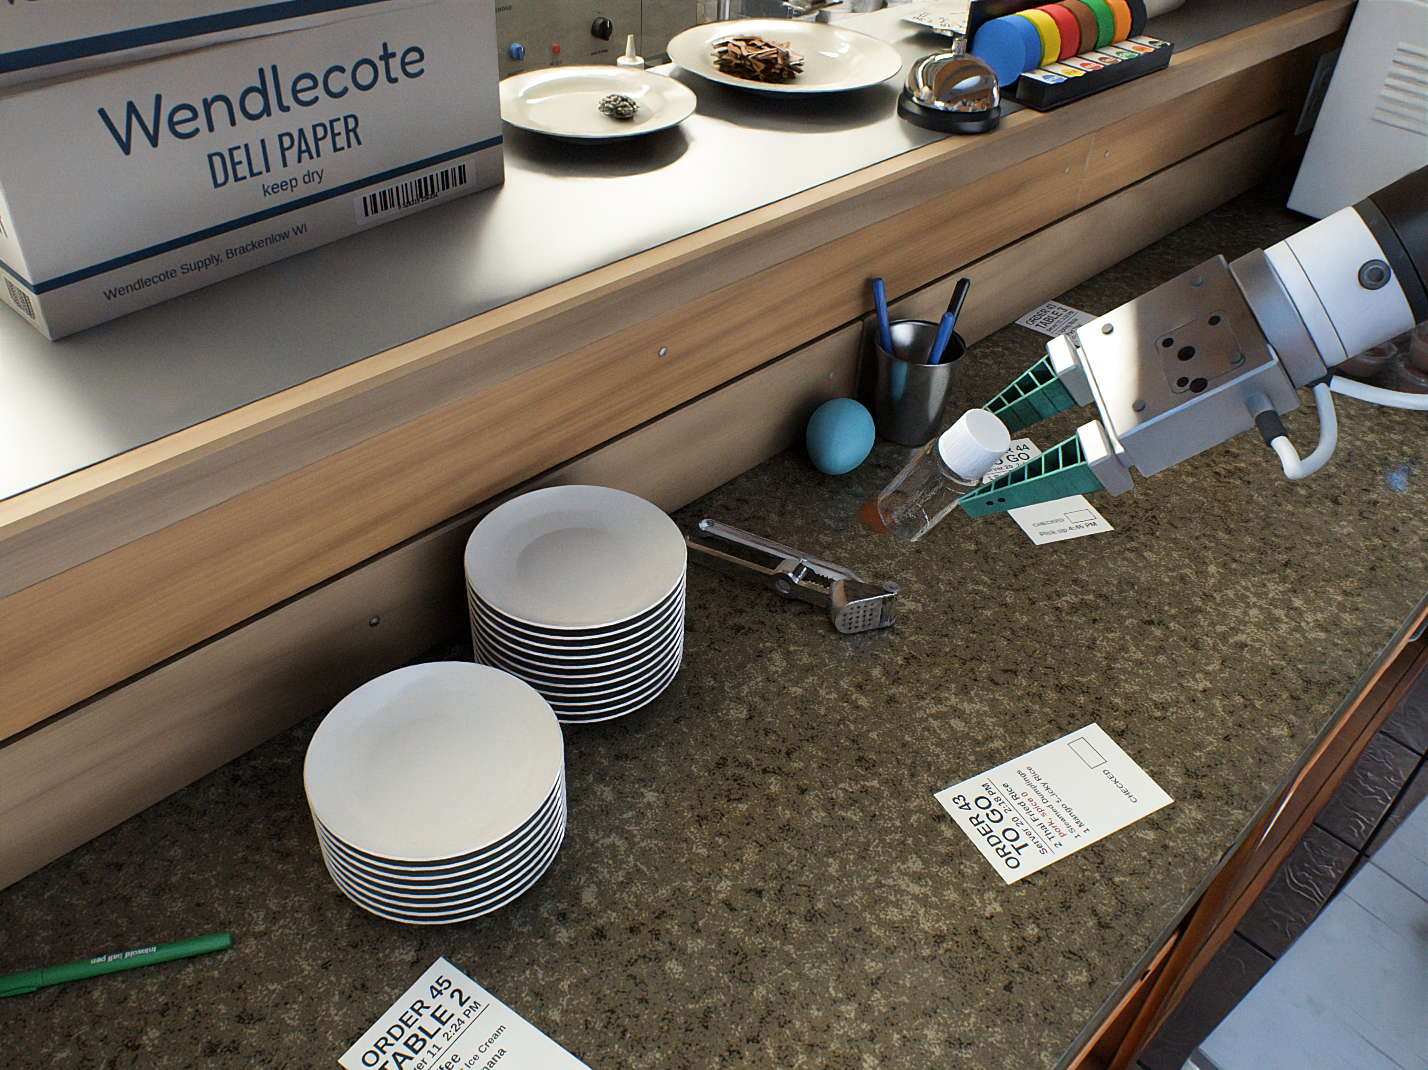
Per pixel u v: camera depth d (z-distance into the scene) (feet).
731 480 3.335
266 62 2.119
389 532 2.497
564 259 2.384
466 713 2.316
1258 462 3.524
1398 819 6.584
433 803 2.144
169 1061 1.964
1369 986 2.293
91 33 1.903
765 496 3.283
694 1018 2.074
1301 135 5.522
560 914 2.226
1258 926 6.007
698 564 3.043
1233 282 1.807
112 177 2.005
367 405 2.020
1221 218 4.962
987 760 2.569
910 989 2.134
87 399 1.919
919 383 3.340
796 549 2.996
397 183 2.458
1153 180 4.417
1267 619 2.969
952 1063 2.027
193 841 2.313
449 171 2.545
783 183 2.740
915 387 3.351
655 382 2.894
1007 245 3.874
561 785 2.210
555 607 2.443
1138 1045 4.592
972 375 3.845
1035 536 3.191
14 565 1.692
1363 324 1.678
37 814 2.171
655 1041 2.037
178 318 2.137
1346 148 4.706
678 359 2.915
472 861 2.039
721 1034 2.052
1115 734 2.643
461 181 2.582
